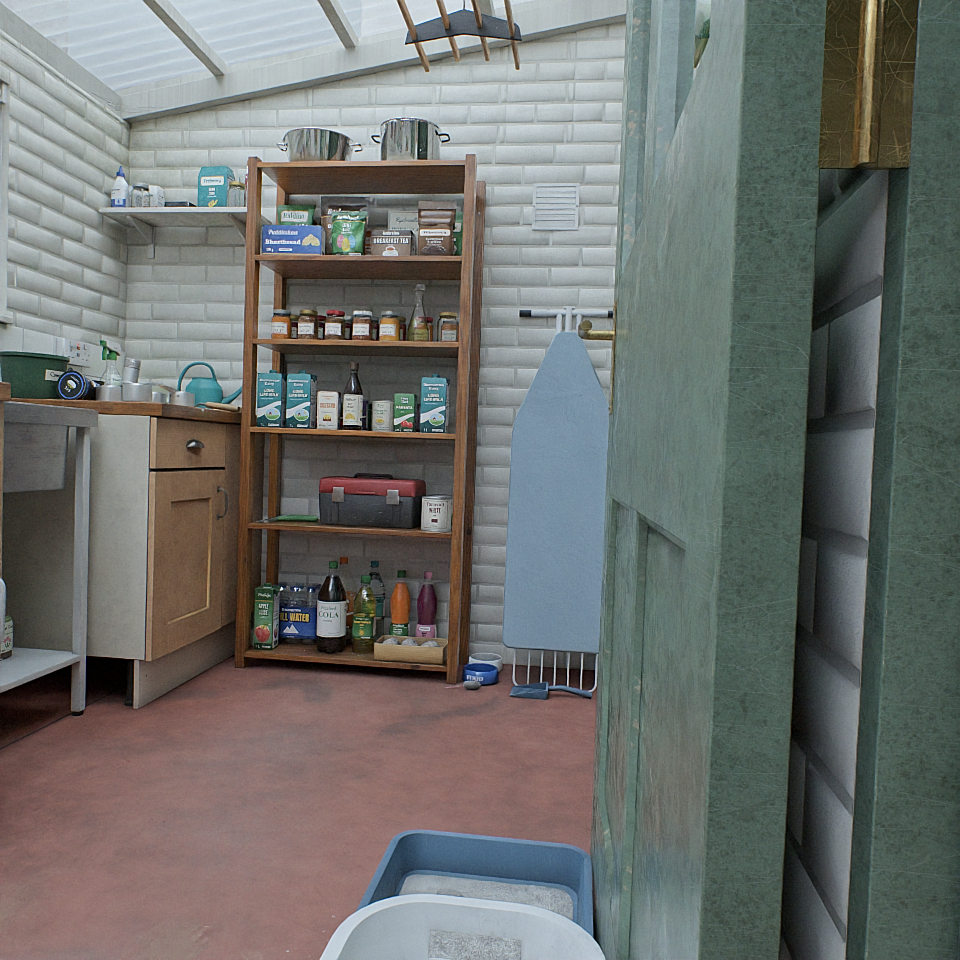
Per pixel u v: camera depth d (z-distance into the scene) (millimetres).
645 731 786
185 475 2443
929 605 411
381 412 2763
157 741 2061
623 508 1130
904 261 408
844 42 409
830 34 409
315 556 3035
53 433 2102
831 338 513
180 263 3069
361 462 3000
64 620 2320
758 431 419
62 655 2207
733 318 418
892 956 419
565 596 2647
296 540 3040
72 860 1465
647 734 770
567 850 1361
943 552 410
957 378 406
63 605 2319
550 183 2867
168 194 3064
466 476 2892
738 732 425
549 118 2864
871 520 439
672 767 614
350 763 1964
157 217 2930
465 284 2616
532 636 2646
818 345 543
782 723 423
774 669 422
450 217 2686
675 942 503
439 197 2926
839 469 487
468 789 1838
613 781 1113
